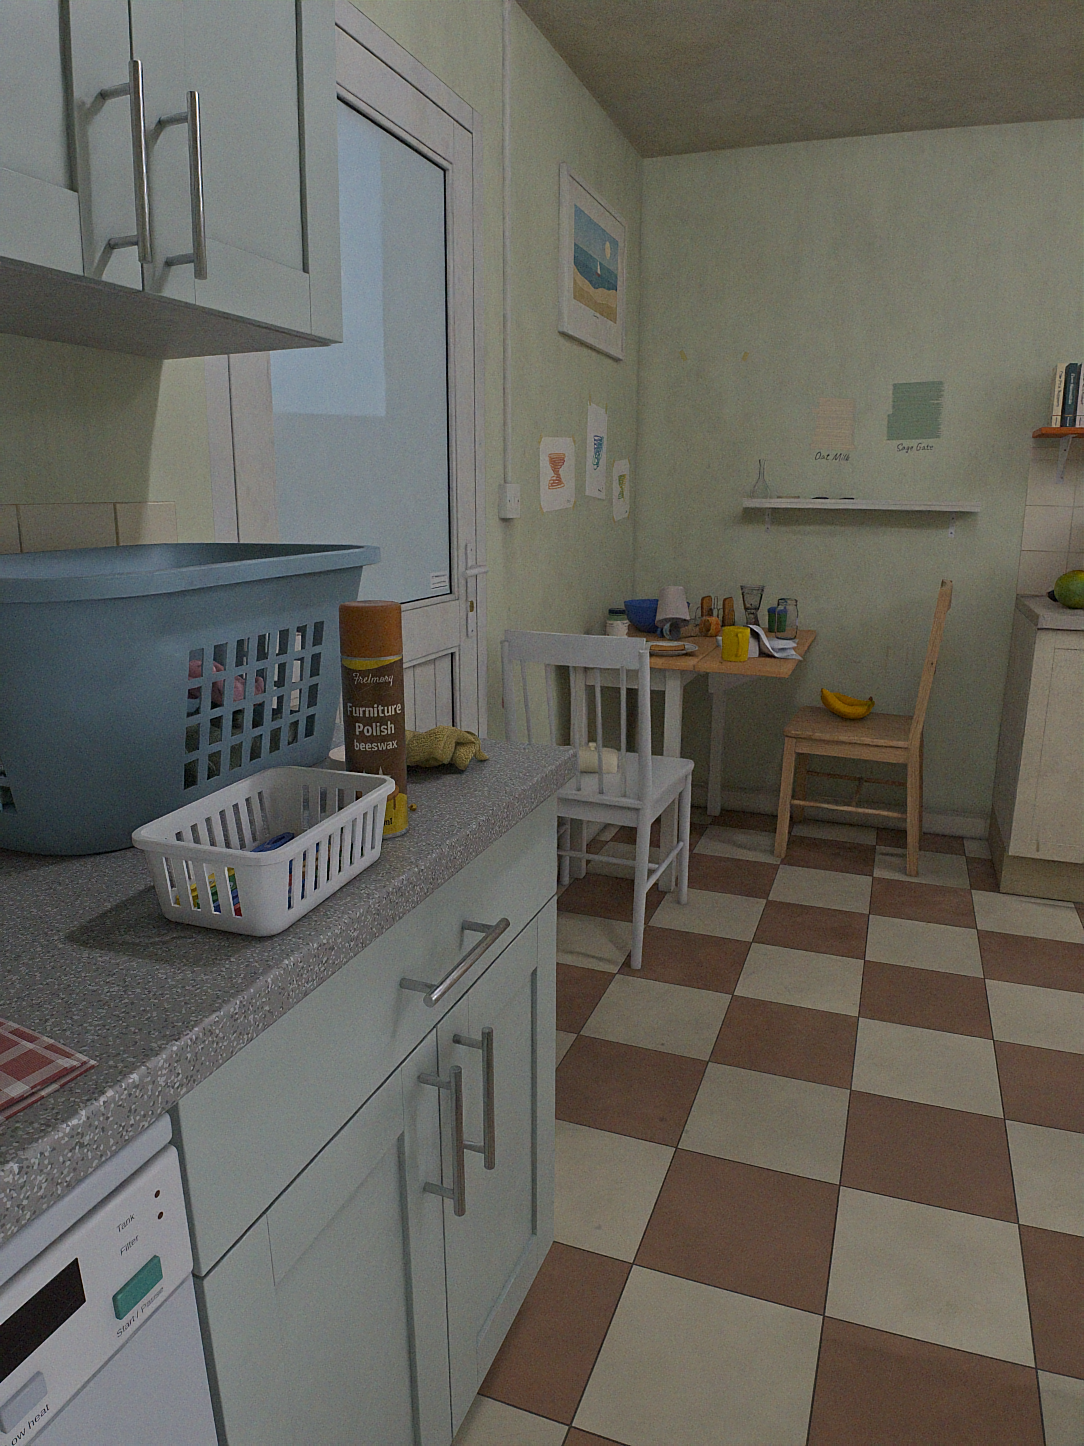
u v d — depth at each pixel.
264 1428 0.678
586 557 3.071
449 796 0.978
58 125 0.750
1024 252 2.922
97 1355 0.501
